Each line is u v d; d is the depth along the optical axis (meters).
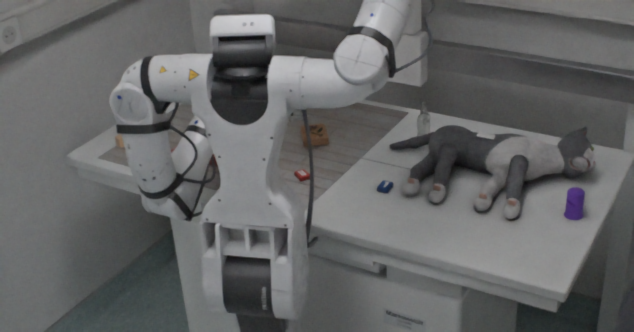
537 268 1.856
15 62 2.513
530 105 2.643
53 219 2.790
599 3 2.335
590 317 2.881
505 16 2.551
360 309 2.257
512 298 1.881
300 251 1.837
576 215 2.004
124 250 3.141
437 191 2.099
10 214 2.622
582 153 2.103
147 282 3.254
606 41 2.423
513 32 2.561
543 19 2.493
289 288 1.786
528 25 2.526
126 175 2.343
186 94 1.695
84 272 2.975
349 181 2.230
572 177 2.153
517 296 1.872
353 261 2.134
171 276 3.280
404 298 2.158
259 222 1.769
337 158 2.338
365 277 2.194
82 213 2.905
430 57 2.565
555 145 2.156
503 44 2.597
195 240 2.475
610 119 2.526
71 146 2.793
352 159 2.328
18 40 2.432
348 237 2.023
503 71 2.461
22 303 2.744
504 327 2.516
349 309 2.278
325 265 2.249
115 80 2.908
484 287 1.908
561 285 1.798
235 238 1.853
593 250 2.761
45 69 2.622
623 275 2.606
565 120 2.604
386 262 2.025
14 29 2.410
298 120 2.555
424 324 2.163
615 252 2.584
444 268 1.916
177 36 3.144
